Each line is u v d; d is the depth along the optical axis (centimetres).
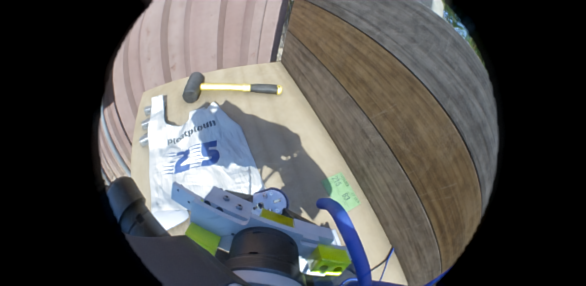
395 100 31.2
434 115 23.9
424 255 25.2
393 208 35.8
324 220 39.1
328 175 46.4
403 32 24.2
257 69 67.6
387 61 30.2
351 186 45.7
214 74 61.8
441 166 23.7
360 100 40.0
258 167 43.9
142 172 33.8
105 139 54.1
